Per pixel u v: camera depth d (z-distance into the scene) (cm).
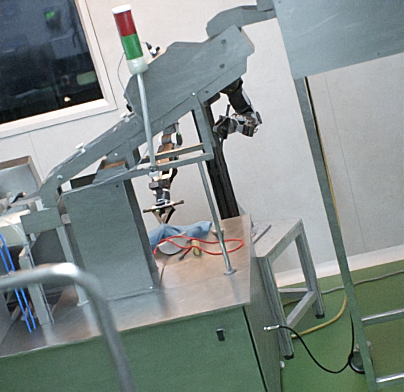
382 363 397.1
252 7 333.8
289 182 485.9
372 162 481.1
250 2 460.9
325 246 494.9
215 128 379.6
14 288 160.8
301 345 430.2
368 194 485.9
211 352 326.6
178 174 487.1
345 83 470.2
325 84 470.8
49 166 488.7
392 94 470.8
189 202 491.1
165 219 398.3
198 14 463.6
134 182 489.3
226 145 481.7
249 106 410.9
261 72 470.4
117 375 164.5
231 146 481.7
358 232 492.0
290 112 475.5
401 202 486.4
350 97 472.1
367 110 473.6
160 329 325.0
